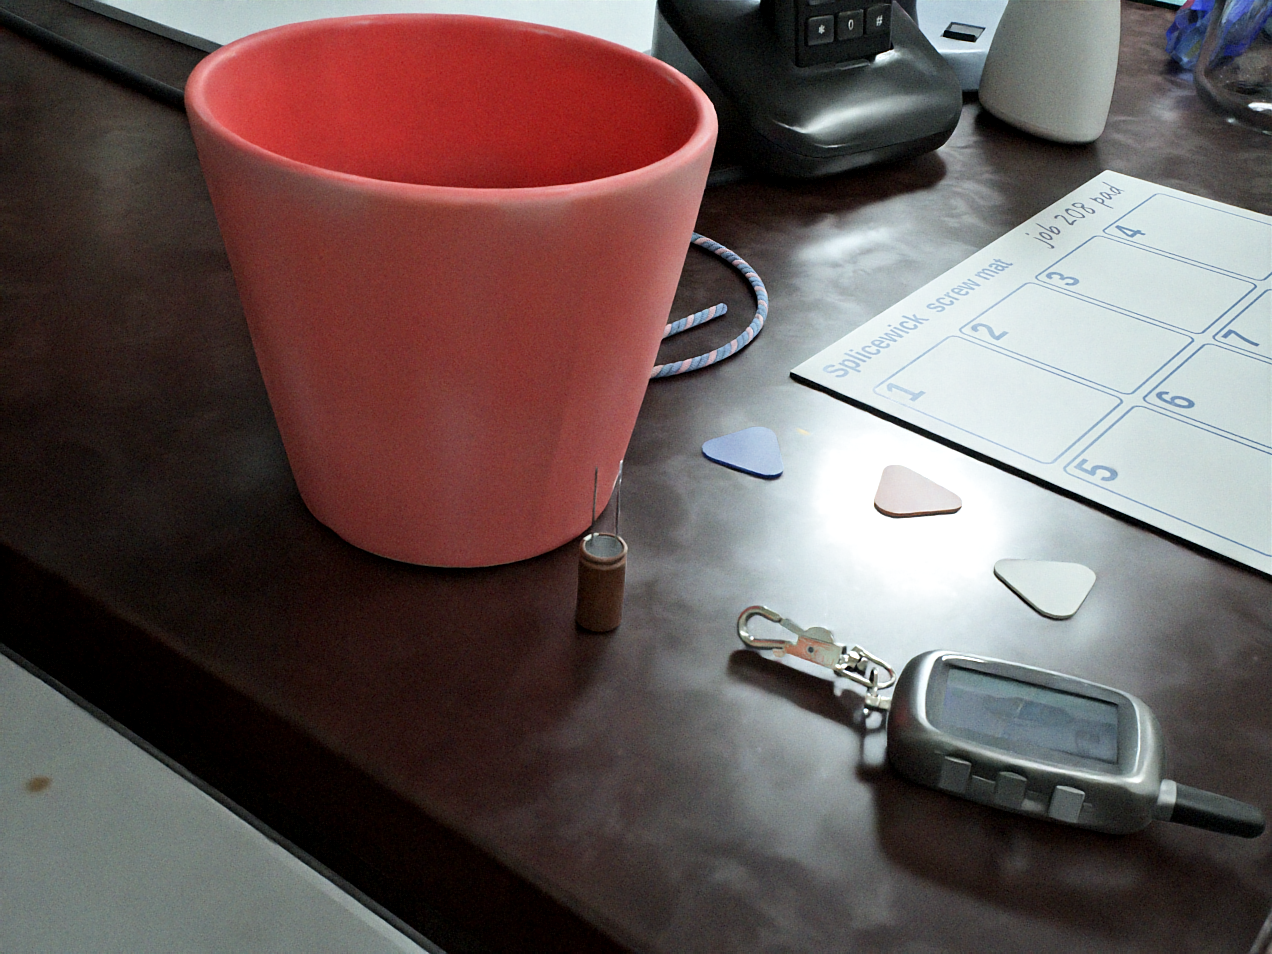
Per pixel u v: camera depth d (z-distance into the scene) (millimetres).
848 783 289
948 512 368
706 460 381
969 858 275
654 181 284
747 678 312
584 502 338
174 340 412
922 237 504
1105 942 262
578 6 671
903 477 379
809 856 273
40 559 331
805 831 278
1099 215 523
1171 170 565
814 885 267
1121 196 538
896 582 343
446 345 289
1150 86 642
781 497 369
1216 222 523
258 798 360
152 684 322
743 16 530
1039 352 437
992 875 273
